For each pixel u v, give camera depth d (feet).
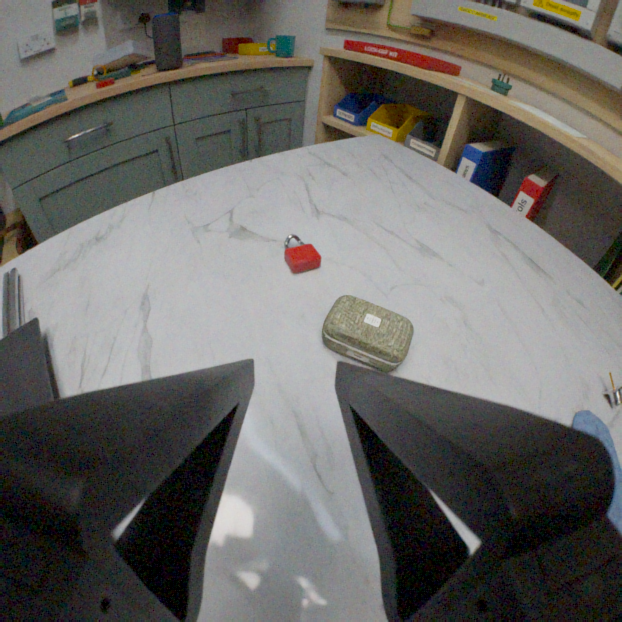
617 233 1.788
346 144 1.869
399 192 1.503
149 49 2.601
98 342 0.795
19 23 1.532
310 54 3.232
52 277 0.931
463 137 1.934
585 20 0.952
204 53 3.372
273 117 3.641
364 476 0.222
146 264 1.011
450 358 0.889
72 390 0.689
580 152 1.211
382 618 0.452
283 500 0.609
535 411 0.791
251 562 0.515
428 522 0.177
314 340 0.884
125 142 2.605
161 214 1.207
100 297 0.898
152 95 2.444
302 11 2.853
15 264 0.955
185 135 3.040
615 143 1.463
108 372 0.742
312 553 0.541
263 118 3.558
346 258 1.121
